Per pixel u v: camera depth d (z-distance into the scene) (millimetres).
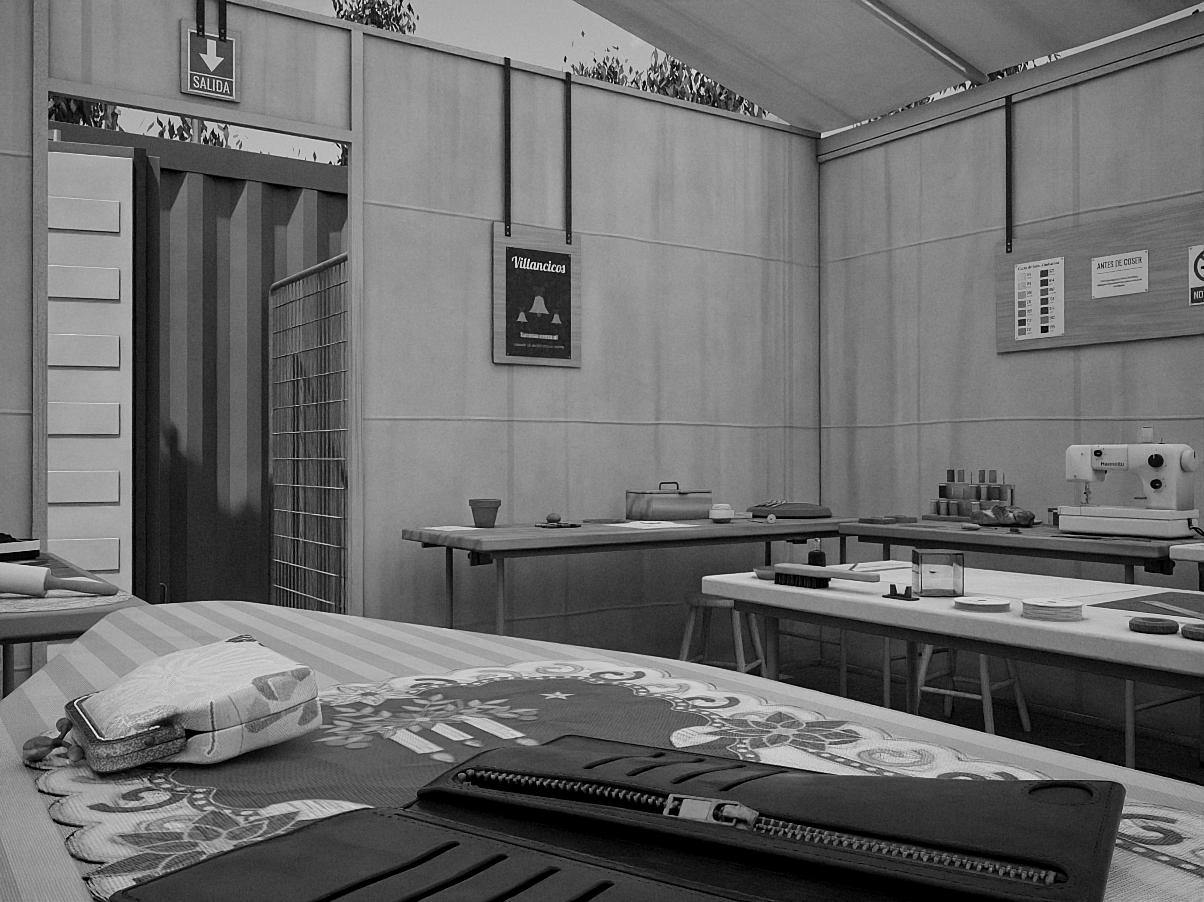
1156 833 322
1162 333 3726
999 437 4279
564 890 260
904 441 4673
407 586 3909
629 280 4485
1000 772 384
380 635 685
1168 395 3725
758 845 288
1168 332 3709
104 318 4441
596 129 4394
